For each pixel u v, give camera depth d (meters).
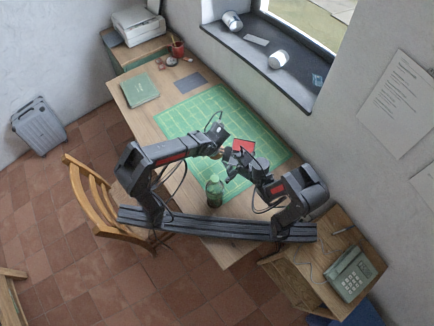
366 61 0.566
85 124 2.133
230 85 1.352
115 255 1.534
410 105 0.498
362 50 0.557
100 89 2.105
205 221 0.911
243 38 1.152
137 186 0.562
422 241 0.630
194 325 1.306
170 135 1.156
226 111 1.237
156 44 1.488
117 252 1.546
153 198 0.665
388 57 0.495
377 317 0.933
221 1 1.159
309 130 0.973
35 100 1.616
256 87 1.144
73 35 1.513
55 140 1.876
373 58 0.540
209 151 0.748
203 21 1.216
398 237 0.744
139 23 1.409
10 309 0.948
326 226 0.962
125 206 0.931
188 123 1.194
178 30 1.519
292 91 0.955
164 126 1.184
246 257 1.559
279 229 0.774
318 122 0.898
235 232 0.895
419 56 0.411
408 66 0.448
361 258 0.826
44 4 1.160
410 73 0.453
